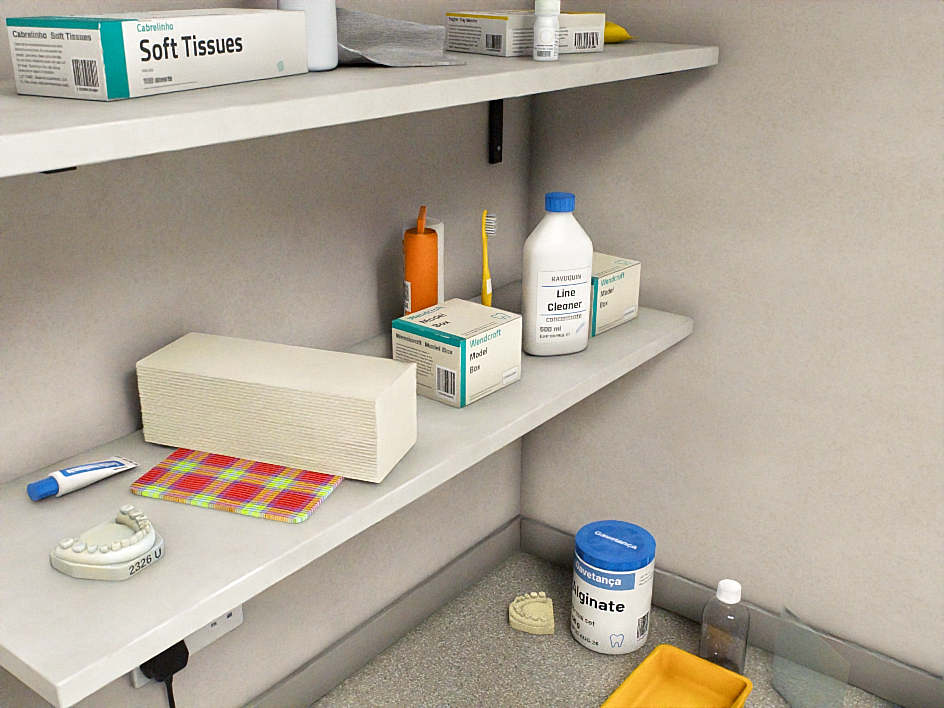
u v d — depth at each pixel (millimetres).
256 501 838
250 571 748
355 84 761
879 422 1208
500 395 1059
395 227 1214
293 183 1066
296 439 880
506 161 1367
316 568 1241
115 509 832
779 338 1256
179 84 707
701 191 1265
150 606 706
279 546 780
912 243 1126
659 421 1402
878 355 1185
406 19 1147
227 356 928
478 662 1360
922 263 1125
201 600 713
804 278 1214
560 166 1383
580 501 1532
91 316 907
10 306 843
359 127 1126
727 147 1227
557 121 1365
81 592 721
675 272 1320
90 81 653
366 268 1189
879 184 1129
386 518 1334
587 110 1332
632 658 1369
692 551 1430
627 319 1282
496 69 881
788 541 1330
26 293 851
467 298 1367
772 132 1188
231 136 639
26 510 829
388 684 1317
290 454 887
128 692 1043
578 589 1373
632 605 1349
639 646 1385
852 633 1310
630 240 1348
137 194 916
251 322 1063
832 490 1270
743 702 1256
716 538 1399
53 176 847
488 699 1291
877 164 1125
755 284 1255
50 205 851
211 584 732
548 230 1120
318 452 877
